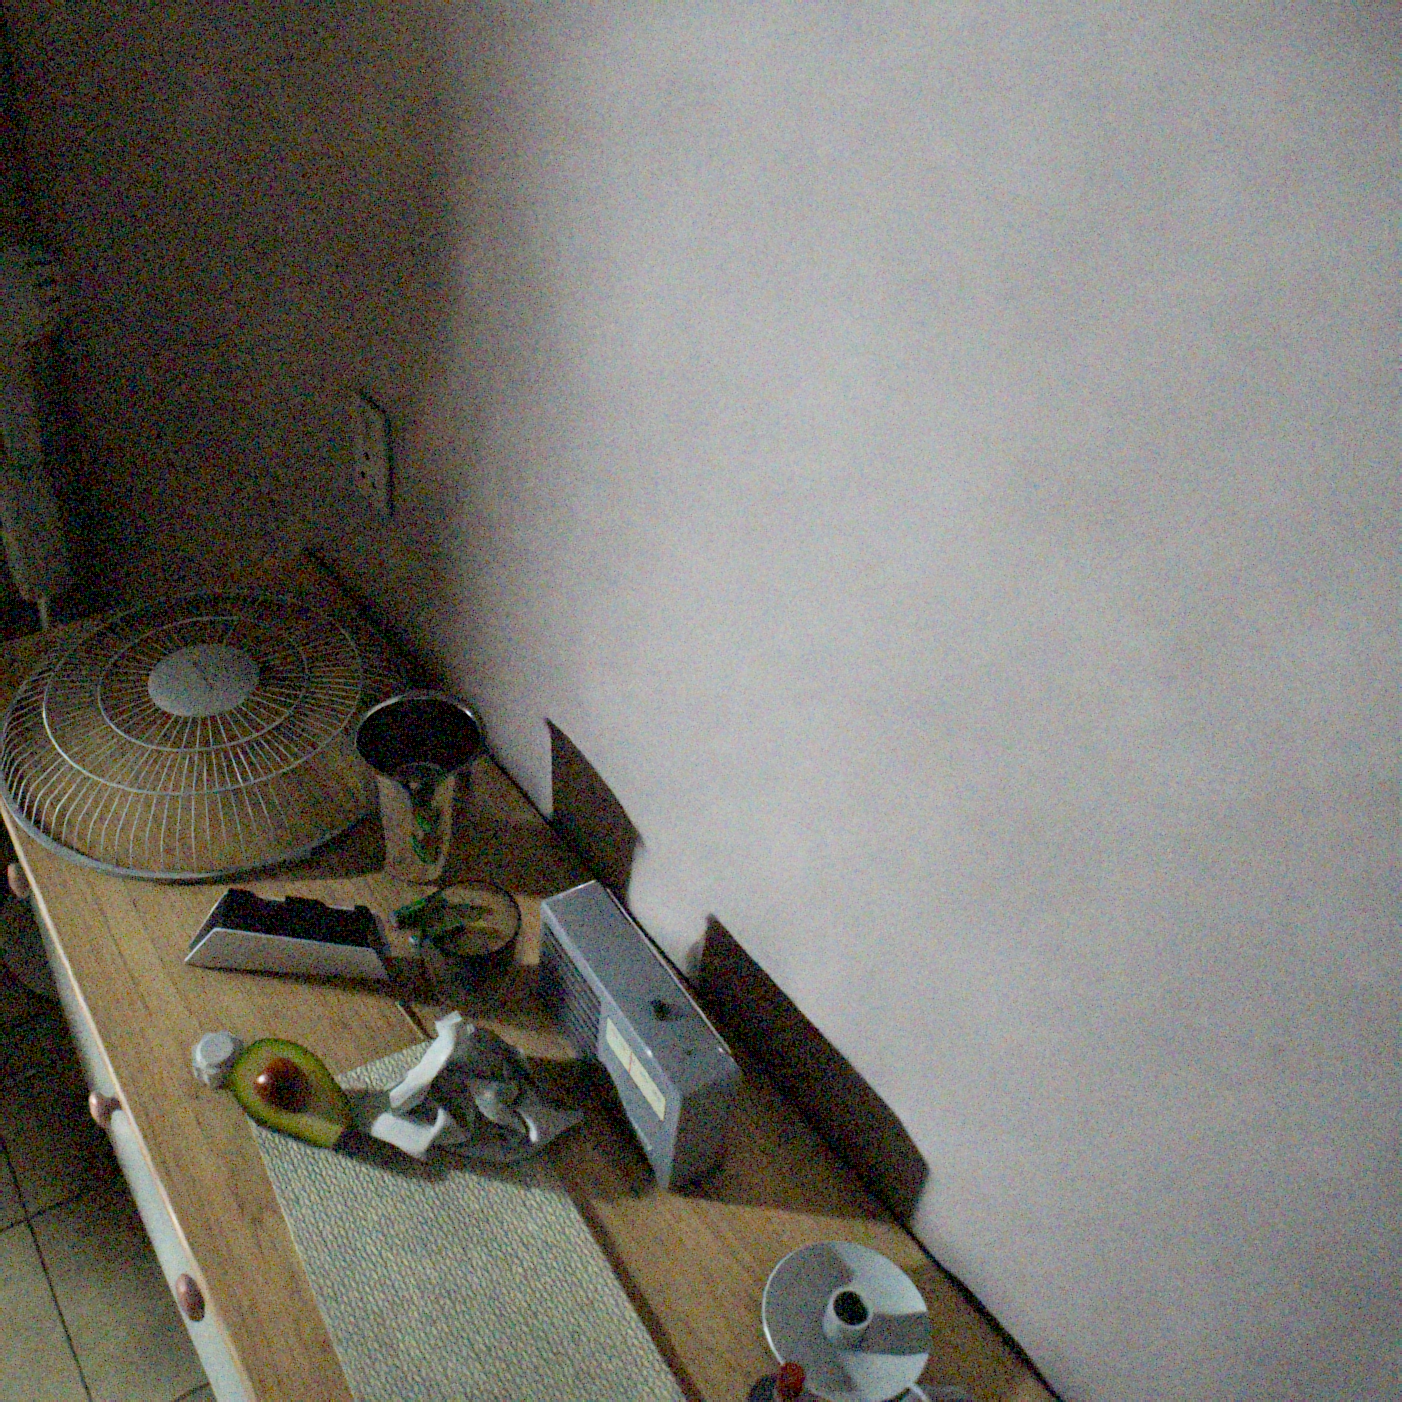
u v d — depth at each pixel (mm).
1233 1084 633
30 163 2519
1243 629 566
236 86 1446
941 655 740
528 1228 922
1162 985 659
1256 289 518
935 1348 846
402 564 1412
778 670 880
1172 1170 684
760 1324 864
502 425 1125
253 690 1337
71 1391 1592
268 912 1102
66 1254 1744
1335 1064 578
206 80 1525
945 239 654
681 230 838
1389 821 526
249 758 1341
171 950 1138
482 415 1152
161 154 1758
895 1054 880
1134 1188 713
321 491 1571
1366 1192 579
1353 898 550
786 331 779
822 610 822
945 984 814
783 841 930
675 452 914
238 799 1292
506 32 948
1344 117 467
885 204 682
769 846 947
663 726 1032
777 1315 861
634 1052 934
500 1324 864
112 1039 1061
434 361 1205
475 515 1221
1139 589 609
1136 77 537
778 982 987
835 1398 807
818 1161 965
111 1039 1061
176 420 2073
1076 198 580
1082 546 632
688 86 791
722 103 769
